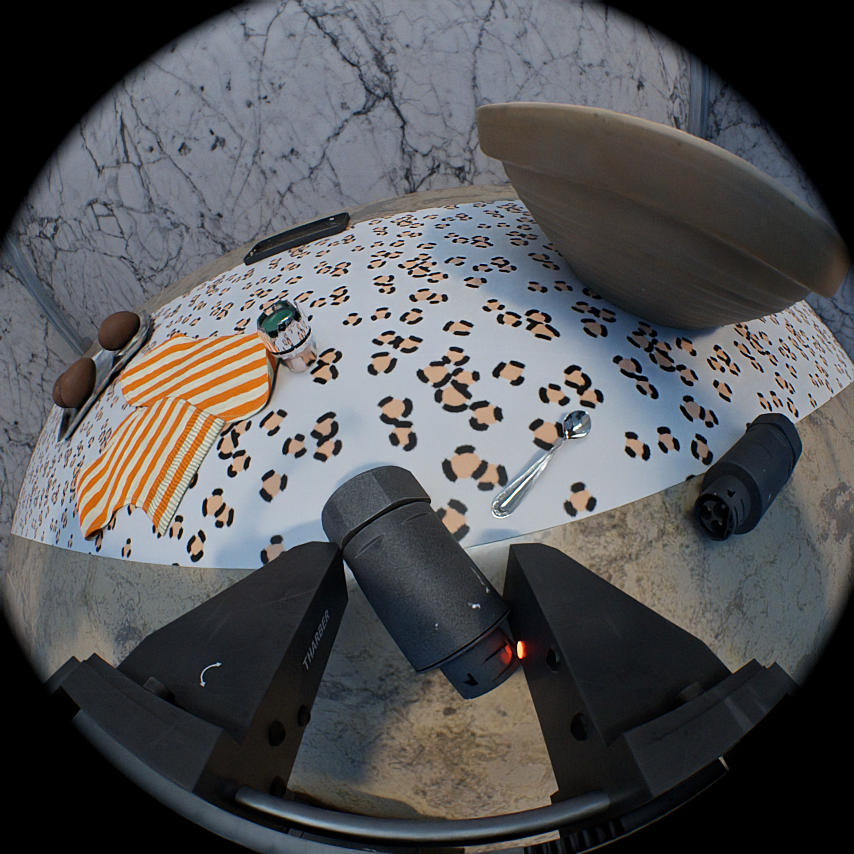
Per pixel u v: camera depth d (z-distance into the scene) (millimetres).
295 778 58
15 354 203
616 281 141
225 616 51
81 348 406
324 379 173
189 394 190
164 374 217
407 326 188
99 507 139
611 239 110
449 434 140
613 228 102
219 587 112
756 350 138
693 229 70
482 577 83
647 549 96
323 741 71
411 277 224
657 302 130
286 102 227
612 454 121
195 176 276
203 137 226
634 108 226
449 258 235
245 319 238
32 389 265
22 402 235
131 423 187
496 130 101
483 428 139
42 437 267
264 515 130
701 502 91
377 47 176
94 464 162
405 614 72
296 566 76
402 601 73
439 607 70
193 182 283
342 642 96
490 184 389
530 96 251
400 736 72
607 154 66
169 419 179
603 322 169
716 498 80
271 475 142
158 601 107
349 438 147
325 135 291
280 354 161
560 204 117
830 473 71
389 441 143
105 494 148
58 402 217
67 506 155
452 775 59
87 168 140
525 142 90
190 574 116
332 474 137
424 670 65
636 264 113
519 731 68
